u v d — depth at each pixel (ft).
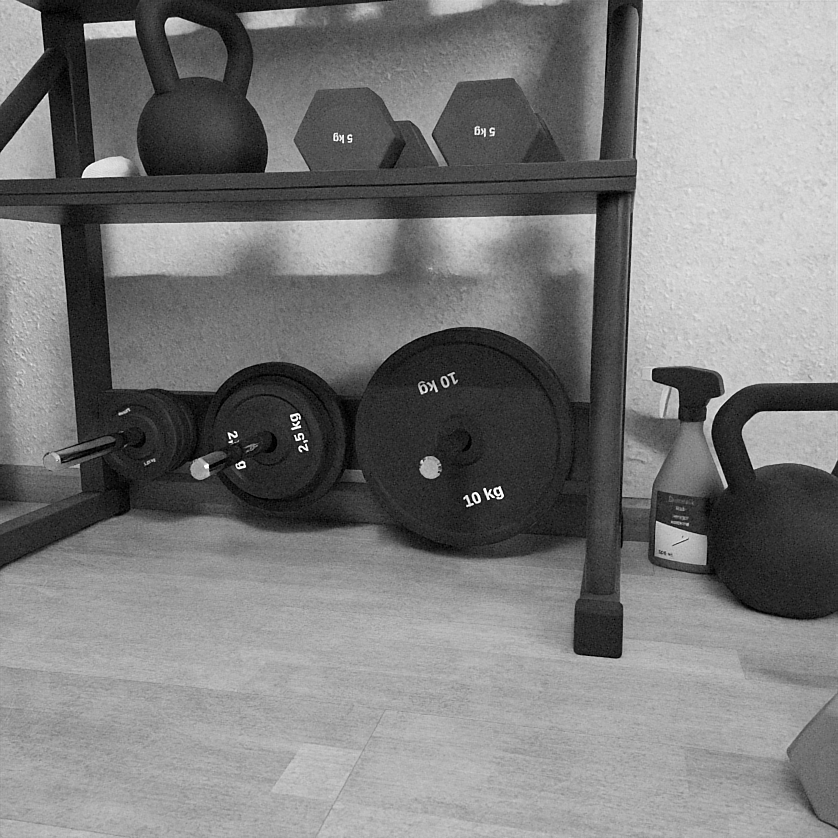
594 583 2.754
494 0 3.591
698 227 3.550
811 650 2.693
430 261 3.842
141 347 4.266
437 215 3.367
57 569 3.475
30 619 2.967
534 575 3.363
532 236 3.716
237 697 2.397
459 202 2.812
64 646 2.745
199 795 1.949
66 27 3.756
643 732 2.206
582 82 3.562
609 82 2.902
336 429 3.661
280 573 3.401
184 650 2.703
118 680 2.508
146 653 2.685
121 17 3.833
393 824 1.840
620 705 2.343
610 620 2.599
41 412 4.469
